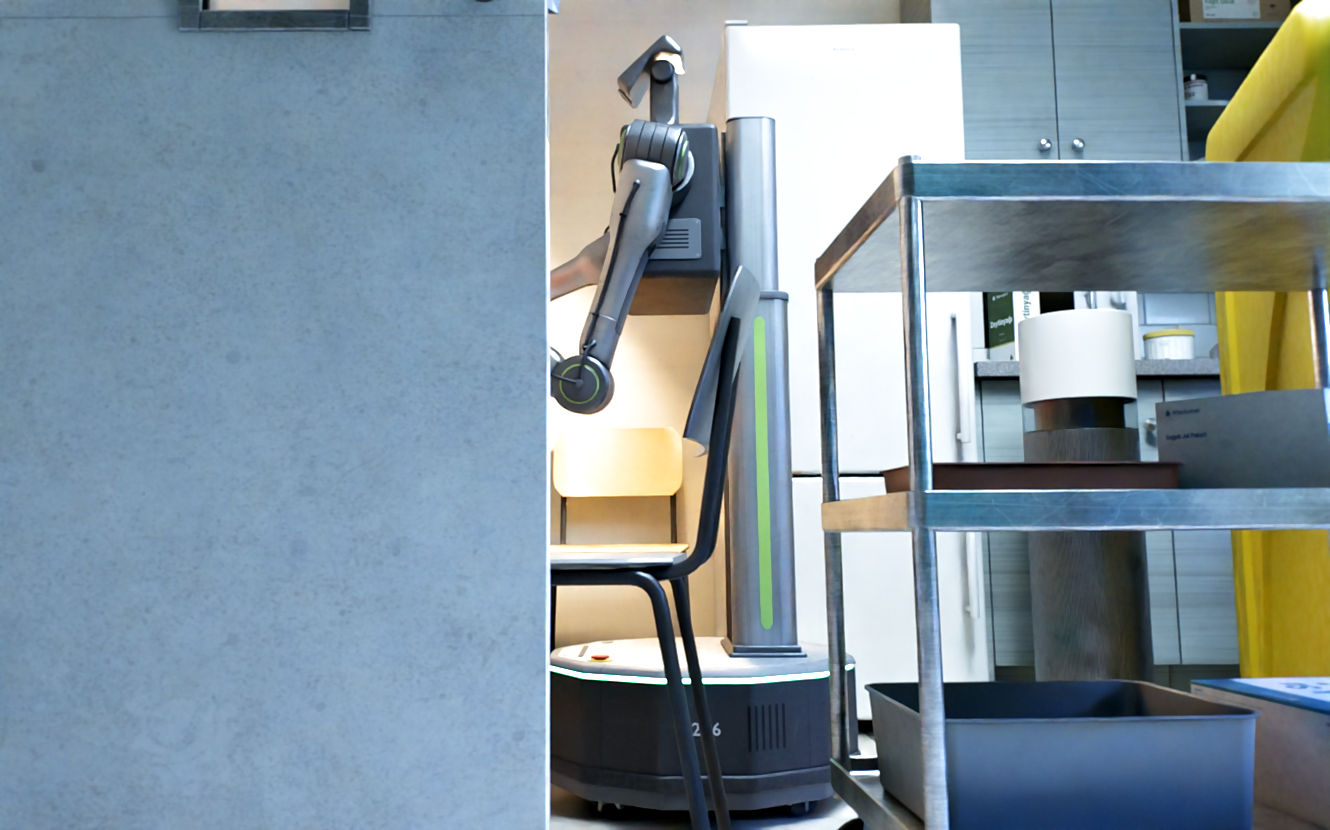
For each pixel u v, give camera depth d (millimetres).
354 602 1028
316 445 1045
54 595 1027
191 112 1082
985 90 3137
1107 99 3137
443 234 1070
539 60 1092
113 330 1056
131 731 1013
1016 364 2752
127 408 1047
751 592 1983
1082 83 3142
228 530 1035
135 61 1087
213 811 1005
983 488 1265
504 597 1030
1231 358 2167
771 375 2028
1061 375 2384
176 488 1039
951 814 1175
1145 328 3396
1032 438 2436
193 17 1089
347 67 1089
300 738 1014
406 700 1018
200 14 1092
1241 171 1173
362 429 1047
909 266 1149
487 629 1027
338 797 1008
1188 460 1341
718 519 1611
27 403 1047
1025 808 1176
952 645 2614
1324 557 1765
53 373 1051
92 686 1017
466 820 1007
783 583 1985
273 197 1073
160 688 1018
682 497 3326
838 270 1456
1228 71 3465
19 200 1070
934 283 1541
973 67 3145
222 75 1087
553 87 3473
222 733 1014
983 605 2627
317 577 1031
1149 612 2351
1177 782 1184
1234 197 1171
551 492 3324
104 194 1071
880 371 2689
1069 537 2346
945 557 2638
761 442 2014
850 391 2682
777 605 1979
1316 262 1446
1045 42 3155
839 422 2673
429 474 1043
